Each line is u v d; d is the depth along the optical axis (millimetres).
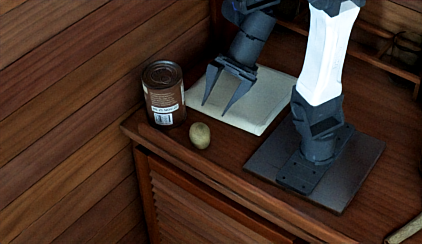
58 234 1145
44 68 962
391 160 1156
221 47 1395
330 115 1079
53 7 932
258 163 1117
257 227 1093
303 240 1058
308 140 1067
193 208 1199
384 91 1316
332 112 1075
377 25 1400
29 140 987
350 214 1048
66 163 1096
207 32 1356
